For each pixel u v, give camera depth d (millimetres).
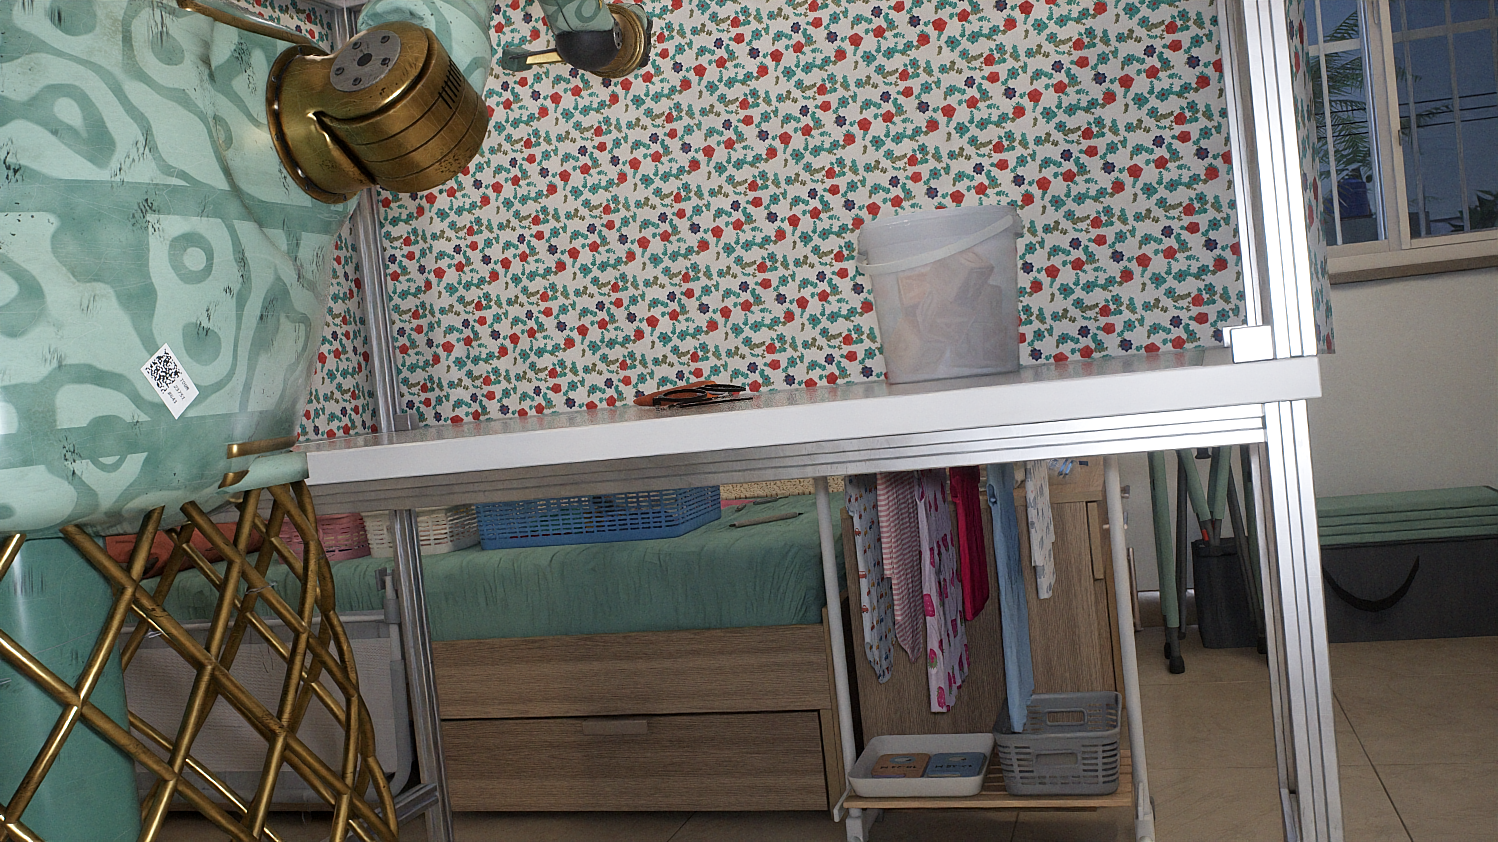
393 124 741
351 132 745
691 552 2407
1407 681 2778
